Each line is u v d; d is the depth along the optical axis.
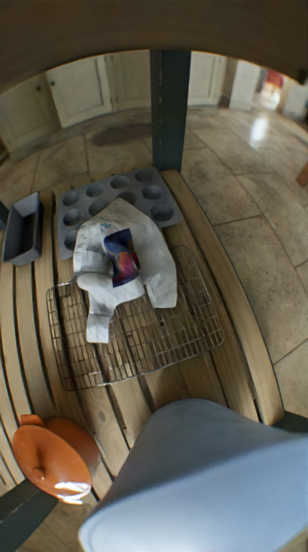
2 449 0.248
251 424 0.145
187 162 0.941
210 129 1.143
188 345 0.389
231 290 0.434
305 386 0.490
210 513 0.055
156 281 0.426
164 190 0.520
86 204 0.508
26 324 0.406
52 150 1.091
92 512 0.057
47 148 1.118
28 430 0.220
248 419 0.175
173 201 0.502
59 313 0.430
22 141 0.963
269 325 0.600
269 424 0.299
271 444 0.079
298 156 1.098
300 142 1.258
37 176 0.965
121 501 0.063
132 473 0.106
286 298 0.636
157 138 0.495
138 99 1.012
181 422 0.197
